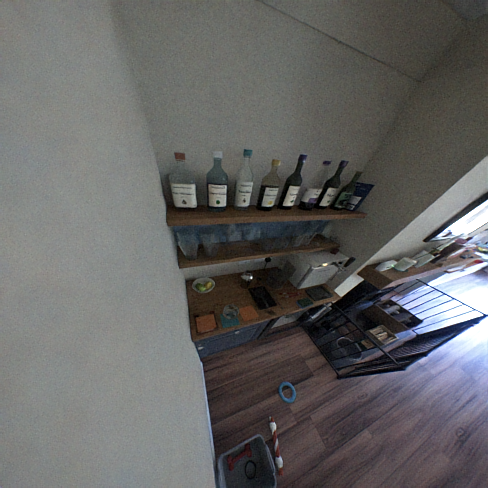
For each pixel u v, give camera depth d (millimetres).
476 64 502
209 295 1010
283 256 1279
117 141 183
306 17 409
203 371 1250
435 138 607
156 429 157
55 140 85
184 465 242
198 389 706
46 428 57
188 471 261
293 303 1016
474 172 564
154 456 142
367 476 889
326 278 1132
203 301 963
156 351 198
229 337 1031
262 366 1321
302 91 527
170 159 553
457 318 1990
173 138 513
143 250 214
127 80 292
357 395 1208
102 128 147
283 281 1039
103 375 92
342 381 1280
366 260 916
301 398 1162
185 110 473
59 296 71
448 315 2020
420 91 624
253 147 608
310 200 753
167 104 453
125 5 329
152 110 452
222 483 777
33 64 78
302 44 449
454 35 486
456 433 1075
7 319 51
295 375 1286
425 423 1105
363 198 821
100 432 82
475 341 1721
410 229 766
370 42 478
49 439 57
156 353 196
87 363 81
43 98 81
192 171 603
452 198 661
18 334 53
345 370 1352
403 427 1077
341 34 451
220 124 524
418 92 629
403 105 669
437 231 879
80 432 70
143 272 198
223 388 1171
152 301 217
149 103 441
